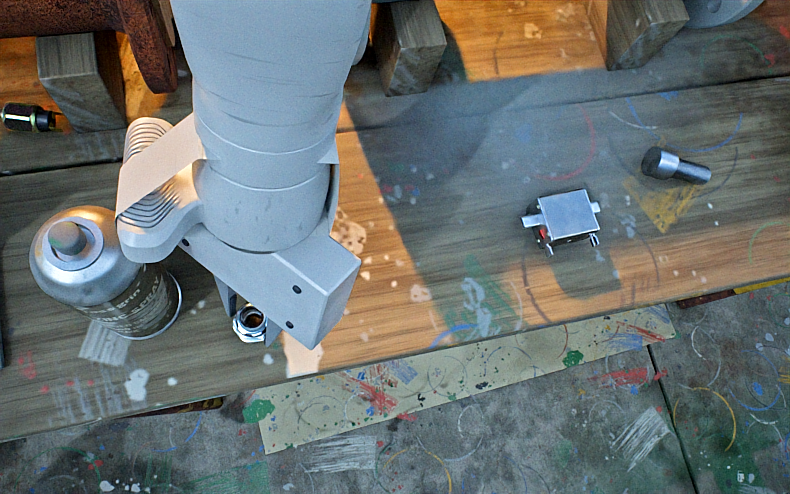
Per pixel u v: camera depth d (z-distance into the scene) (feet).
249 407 3.972
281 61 0.701
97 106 1.641
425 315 1.762
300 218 1.037
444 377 4.235
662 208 1.990
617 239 1.932
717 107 2.144
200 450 3.861
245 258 1.216
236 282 1.321
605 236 1.928
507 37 2.090
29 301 1.605
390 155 1.892
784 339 4.730
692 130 2.099
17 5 1.359
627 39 1.978
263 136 0.844
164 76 1.446
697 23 2.011
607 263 1.902
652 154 1.964
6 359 1.556
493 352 4.339
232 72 0.733
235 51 0.692
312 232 1.127
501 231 1.877
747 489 4.341
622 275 1.898
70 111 1.636
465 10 2.095
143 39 1.320
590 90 2.080
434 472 4.046
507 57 2.066
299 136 0.864
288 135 0.851
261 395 4.011
